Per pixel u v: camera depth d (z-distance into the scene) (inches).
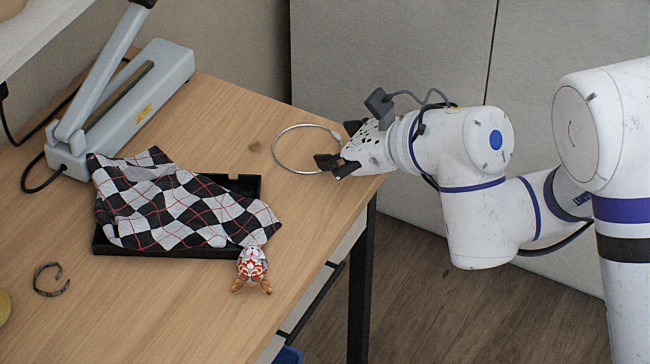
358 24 101.95
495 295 112.50
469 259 66.05
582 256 106.32
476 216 65.37
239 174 73.62
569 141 45.60
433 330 109.46
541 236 67.16
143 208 70.42
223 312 66.96
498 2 93.45
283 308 67.19
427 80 102.08
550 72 94.71
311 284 73.87
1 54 59.37
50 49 78.22
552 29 91.90
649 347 45.42
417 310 111.17
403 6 98.07
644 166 43.76
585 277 107.87
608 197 44.97
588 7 88.91
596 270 106.57
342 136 77.61
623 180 44.15
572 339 108.74
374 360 106.99
